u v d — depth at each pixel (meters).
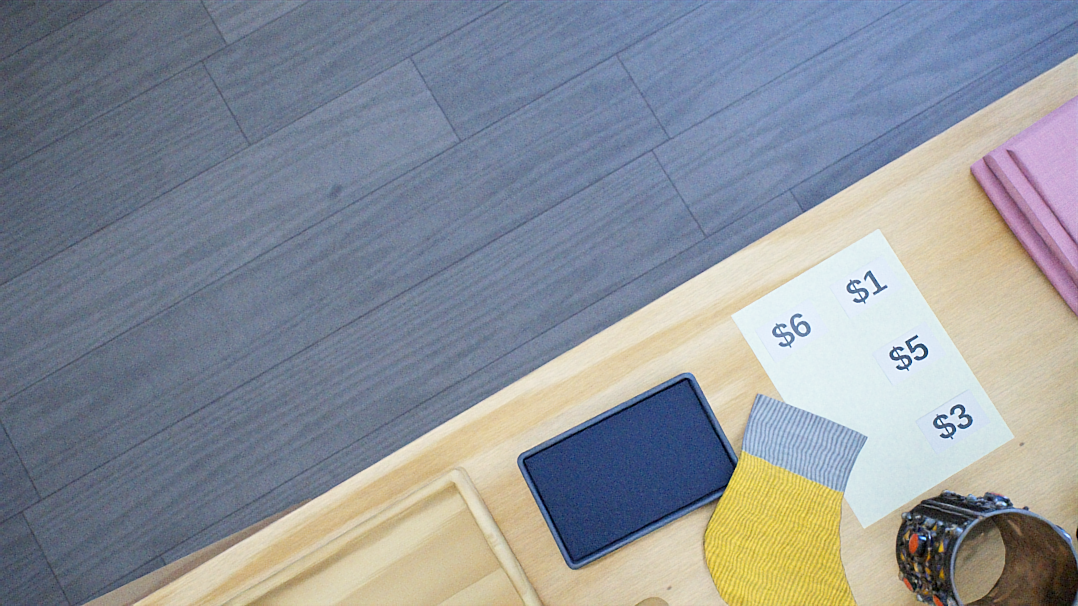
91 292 1.380
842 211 0.470
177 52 1.423
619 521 0.444
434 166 1.397
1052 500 0.452
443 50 1.419
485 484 0.456
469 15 1.425
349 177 1.397
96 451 1.352
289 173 1.399
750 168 1.392
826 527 0.447
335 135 1.405
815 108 1.402
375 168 1.398
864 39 1.414
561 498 0.445
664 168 1.393
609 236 1.382
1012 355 0.461
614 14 1.423
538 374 0.462
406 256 1.382
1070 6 1.416
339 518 0.455
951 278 0.466
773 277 0.467
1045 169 0.428
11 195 1.399
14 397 1.363
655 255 1.378
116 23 1.429
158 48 1.424
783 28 1.417
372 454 1.348
